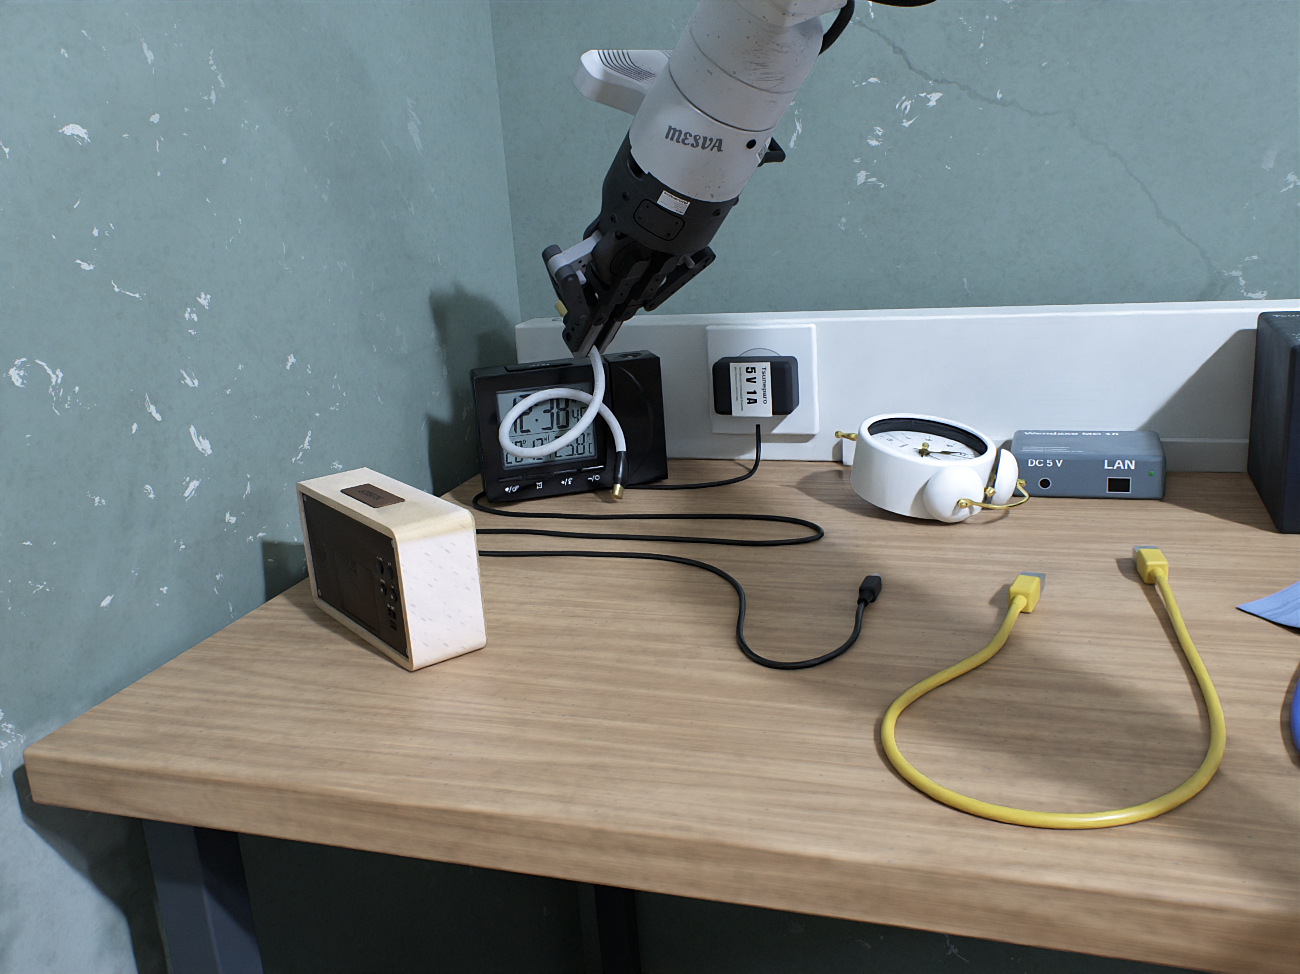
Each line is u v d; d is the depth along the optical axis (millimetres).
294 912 765
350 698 561
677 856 434
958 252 927
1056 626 583
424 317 903
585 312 758
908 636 584
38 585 567
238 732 535
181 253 653
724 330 892
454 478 954
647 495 853
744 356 887
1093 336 818
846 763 470
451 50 933
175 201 648
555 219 1027
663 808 448
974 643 570
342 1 792
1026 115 884
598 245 711
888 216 937
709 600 648
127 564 621
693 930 1192
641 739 501
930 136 910
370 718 539
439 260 923
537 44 989
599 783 469
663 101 648
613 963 1147
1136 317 805
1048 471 774
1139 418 823
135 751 524
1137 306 823
